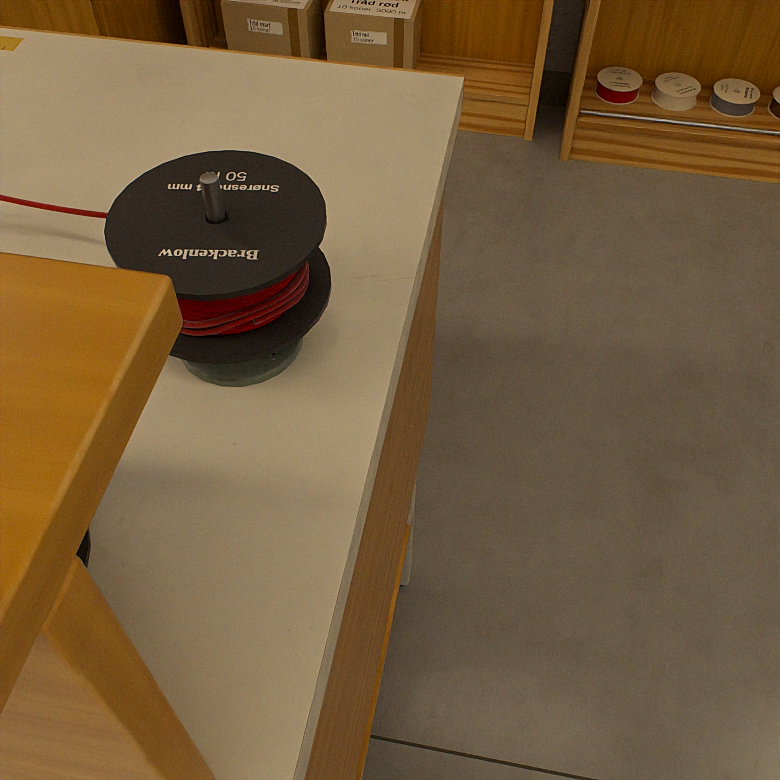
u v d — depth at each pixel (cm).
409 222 60.4
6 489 16.3
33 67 73.0
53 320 19.1
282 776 37.2
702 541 145.0
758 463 155.1
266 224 45.3
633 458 155.6
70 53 74.5
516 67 216.7
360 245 58.9
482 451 156.5
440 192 66.0
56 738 23.5
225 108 69.2
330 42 207.9
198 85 71.4
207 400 50.3
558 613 136.7
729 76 209.2
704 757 122.9
